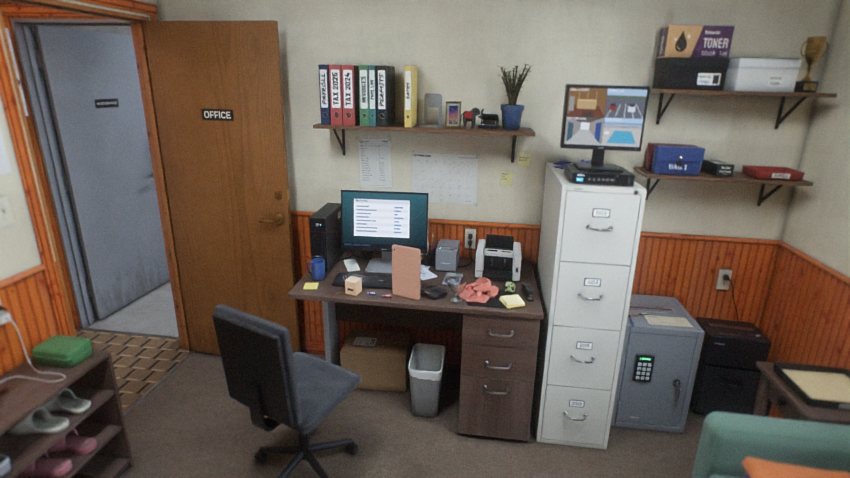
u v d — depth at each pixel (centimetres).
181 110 280.8
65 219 340.0
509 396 247.7
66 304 228.9
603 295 228.5
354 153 291.1
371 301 240.3
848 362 217.9
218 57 267.4
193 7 278.6
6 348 200.9
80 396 217.6
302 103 286.4
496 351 241.1
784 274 266.1
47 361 205.0
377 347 298.2
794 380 208.4
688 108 257.8
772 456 178.3
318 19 270.9
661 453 251.7
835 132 232.9
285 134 293.6
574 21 253.1
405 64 271.7
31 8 290.8
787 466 167.5
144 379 302.7
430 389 268.0
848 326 219.1
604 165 228.5
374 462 242.2
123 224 387.5
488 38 261.5
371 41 270.5
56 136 337.9
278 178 282.5
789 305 260.5
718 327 273.7
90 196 355.2
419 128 254.3
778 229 269.6
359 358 292.3
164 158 292.1
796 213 258.4
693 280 285.0
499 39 260.9
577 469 240.3
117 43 369.2
